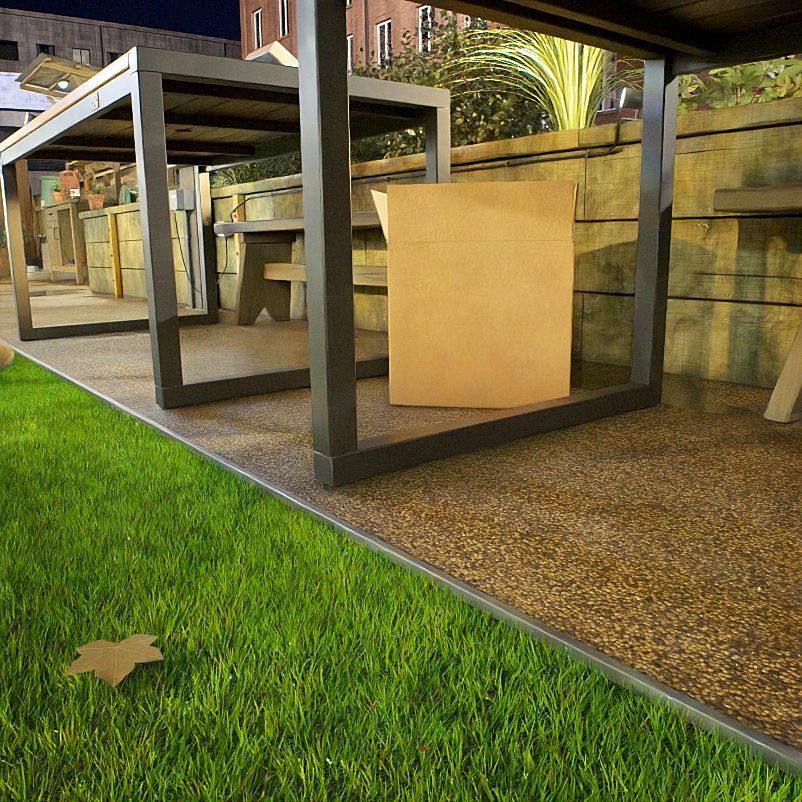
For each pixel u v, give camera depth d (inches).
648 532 34.62
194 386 63.41
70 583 30.17
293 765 19.75
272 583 30.89
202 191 124.17
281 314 132.37
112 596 29.87
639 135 72.79
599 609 27.46
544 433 52.84
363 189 112.92
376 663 24.51
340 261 39.19
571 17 42.91
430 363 61.10
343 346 40.23
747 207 53.78
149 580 30.45
